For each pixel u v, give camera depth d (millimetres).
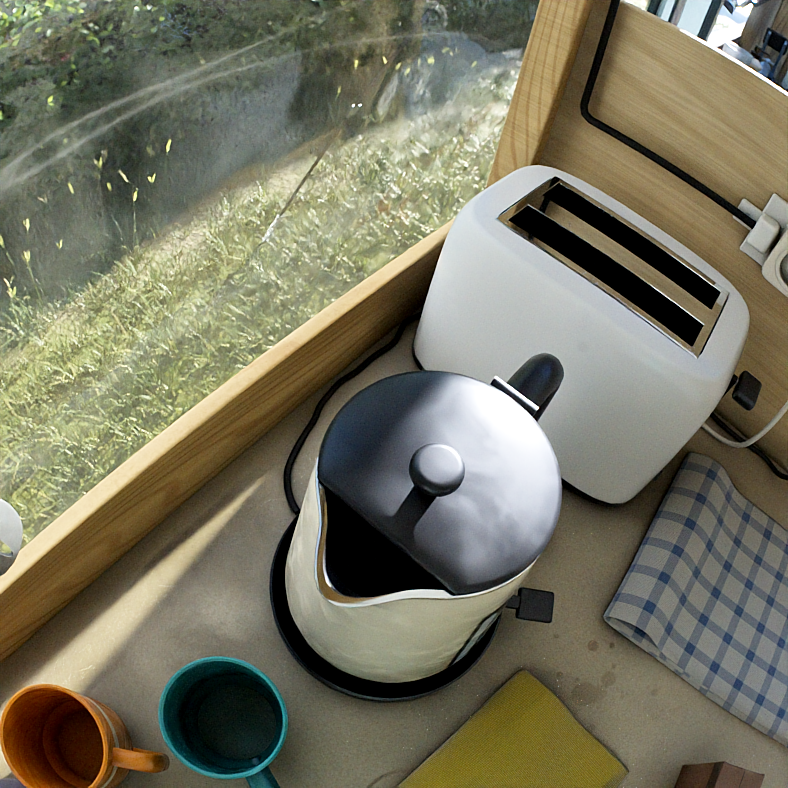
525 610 414
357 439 271
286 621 409
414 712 398
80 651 383
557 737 379
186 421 412
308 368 501
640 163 501
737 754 385
